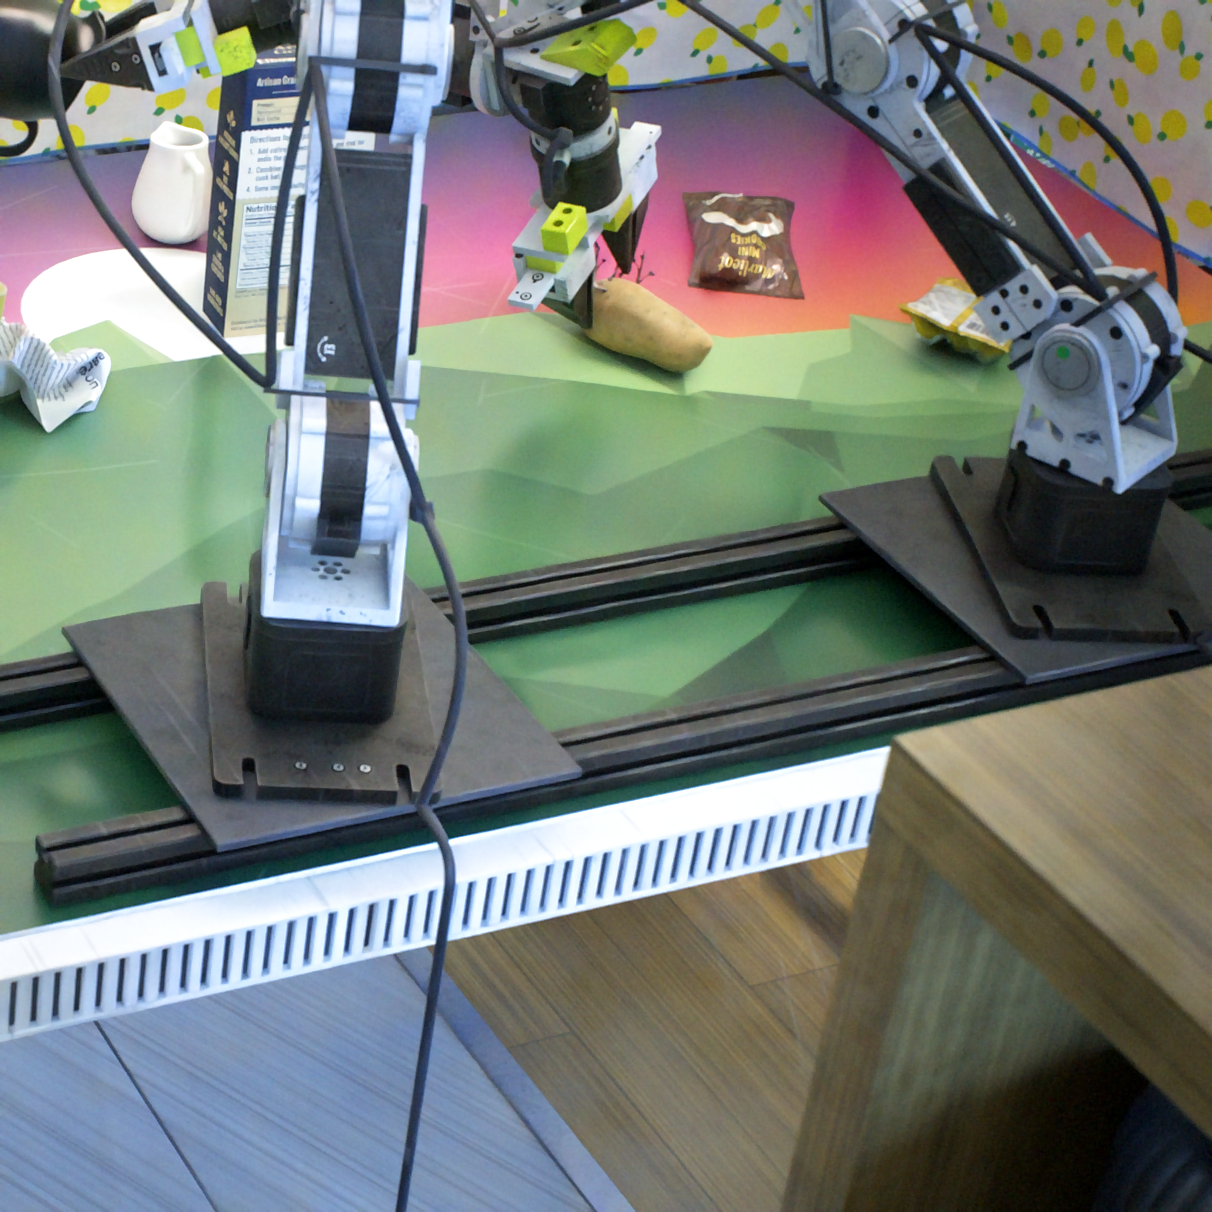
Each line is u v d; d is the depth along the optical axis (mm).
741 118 2671
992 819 1151
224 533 2042
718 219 2421
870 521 2038
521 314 2334
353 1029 2825
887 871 1211
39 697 1830
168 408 2177
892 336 2345
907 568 1991
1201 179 2470
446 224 2456
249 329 2271
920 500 2066
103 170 2498
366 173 1737
